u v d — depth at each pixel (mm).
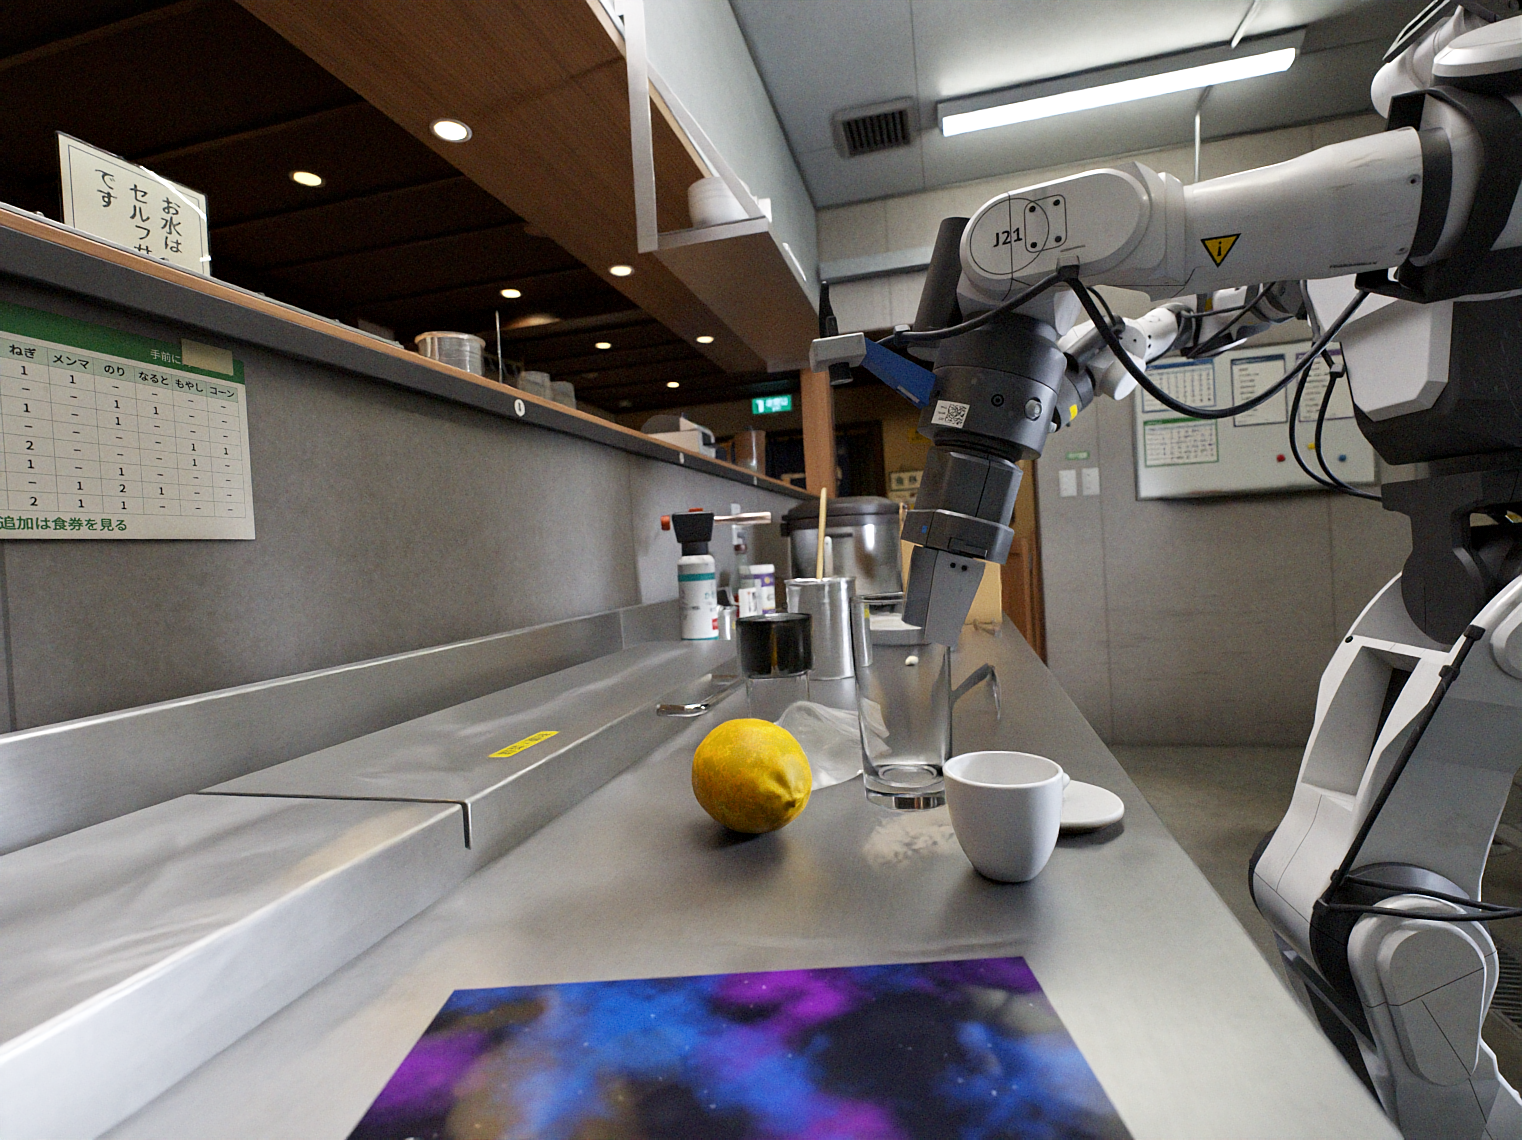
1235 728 3173
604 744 585
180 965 264
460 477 865
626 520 1302
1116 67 2608
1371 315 694
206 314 560
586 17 1268
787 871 410
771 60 2470
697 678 804
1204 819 2402
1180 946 314
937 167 3240
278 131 2336
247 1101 253
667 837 470
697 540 1251
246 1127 241
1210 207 417
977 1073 246
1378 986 621
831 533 1926
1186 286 443
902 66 2541
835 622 996
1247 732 3162
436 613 812
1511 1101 643
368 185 2691
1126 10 2331
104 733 471
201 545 562
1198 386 3161
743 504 2049
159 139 2341
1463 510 651
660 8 1610
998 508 465
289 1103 251
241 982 285
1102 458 3277
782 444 6459
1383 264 403
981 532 449
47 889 329
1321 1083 233
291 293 3547
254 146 2409
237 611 587
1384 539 3018
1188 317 1072
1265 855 757
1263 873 751
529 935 356
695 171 1797
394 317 4093
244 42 1942
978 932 335
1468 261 387
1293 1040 253
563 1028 283
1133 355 1044
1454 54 373
